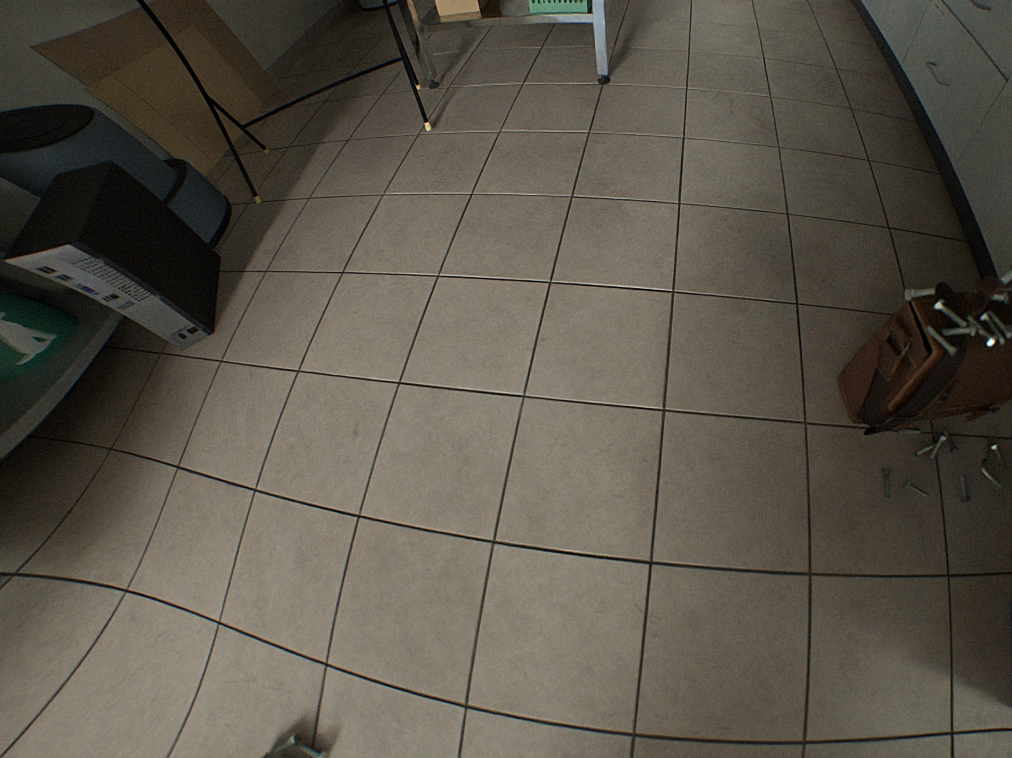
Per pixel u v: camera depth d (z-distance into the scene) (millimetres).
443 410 916
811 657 700
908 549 774
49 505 804
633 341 982
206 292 1027
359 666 690
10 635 690
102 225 720
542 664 704
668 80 1453
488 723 657
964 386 693
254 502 821
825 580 758
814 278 1055
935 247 1106
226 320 1038
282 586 747
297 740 612
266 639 698
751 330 992
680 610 744
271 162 1351
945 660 677
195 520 796
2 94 919
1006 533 773
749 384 933
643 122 1336
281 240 1161
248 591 737
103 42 1044
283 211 1220
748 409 909
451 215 1168
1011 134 838
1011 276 567
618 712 669
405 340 993
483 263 1088
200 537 780
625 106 1379
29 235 674
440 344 987
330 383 947
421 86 1499
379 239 1139
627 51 1557
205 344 1005
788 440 878
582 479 850
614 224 1137
